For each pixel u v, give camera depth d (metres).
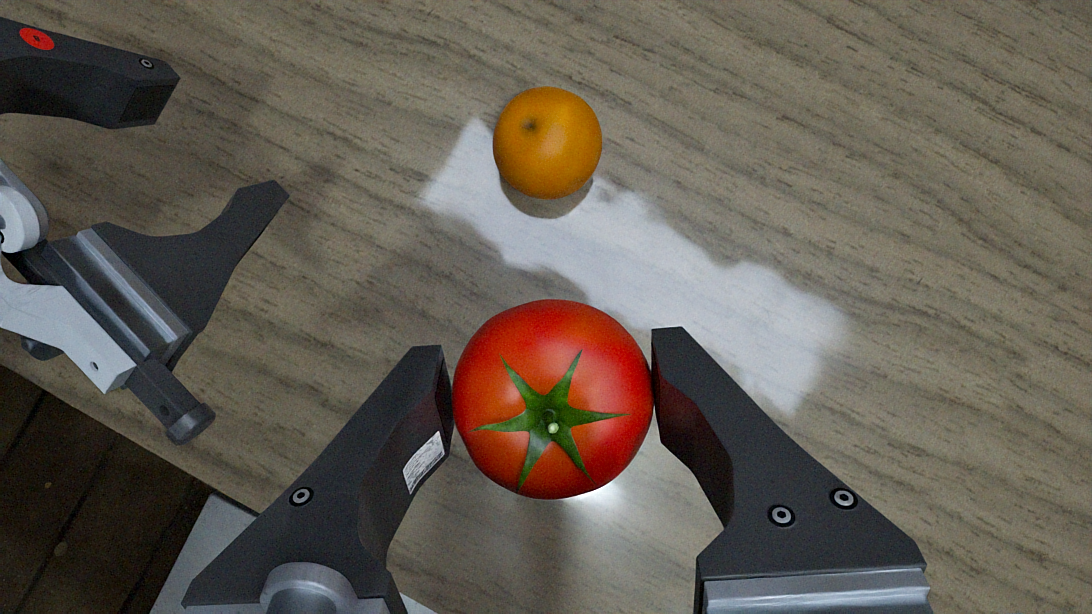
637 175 0.457
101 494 1.177
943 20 0.470
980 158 0.464
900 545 0.123
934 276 0.458
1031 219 0.462
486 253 0.451
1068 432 0.453
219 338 0.443
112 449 1.183
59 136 0.450
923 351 0.454
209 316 0.192
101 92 0.229
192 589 0.130
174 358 0.191
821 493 0.135
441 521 0.439
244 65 0.456
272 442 0.440
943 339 0.455
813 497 0.134
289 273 0.447
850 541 0.125
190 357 0.442
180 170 0.450
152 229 0.447
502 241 0.452
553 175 0.399
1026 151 0.465
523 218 0.453
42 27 0.454
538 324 0.176
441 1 0.462
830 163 0.461
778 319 0.453
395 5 0.461
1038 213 0.462
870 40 0.467
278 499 0.147
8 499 1.172
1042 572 0.447
